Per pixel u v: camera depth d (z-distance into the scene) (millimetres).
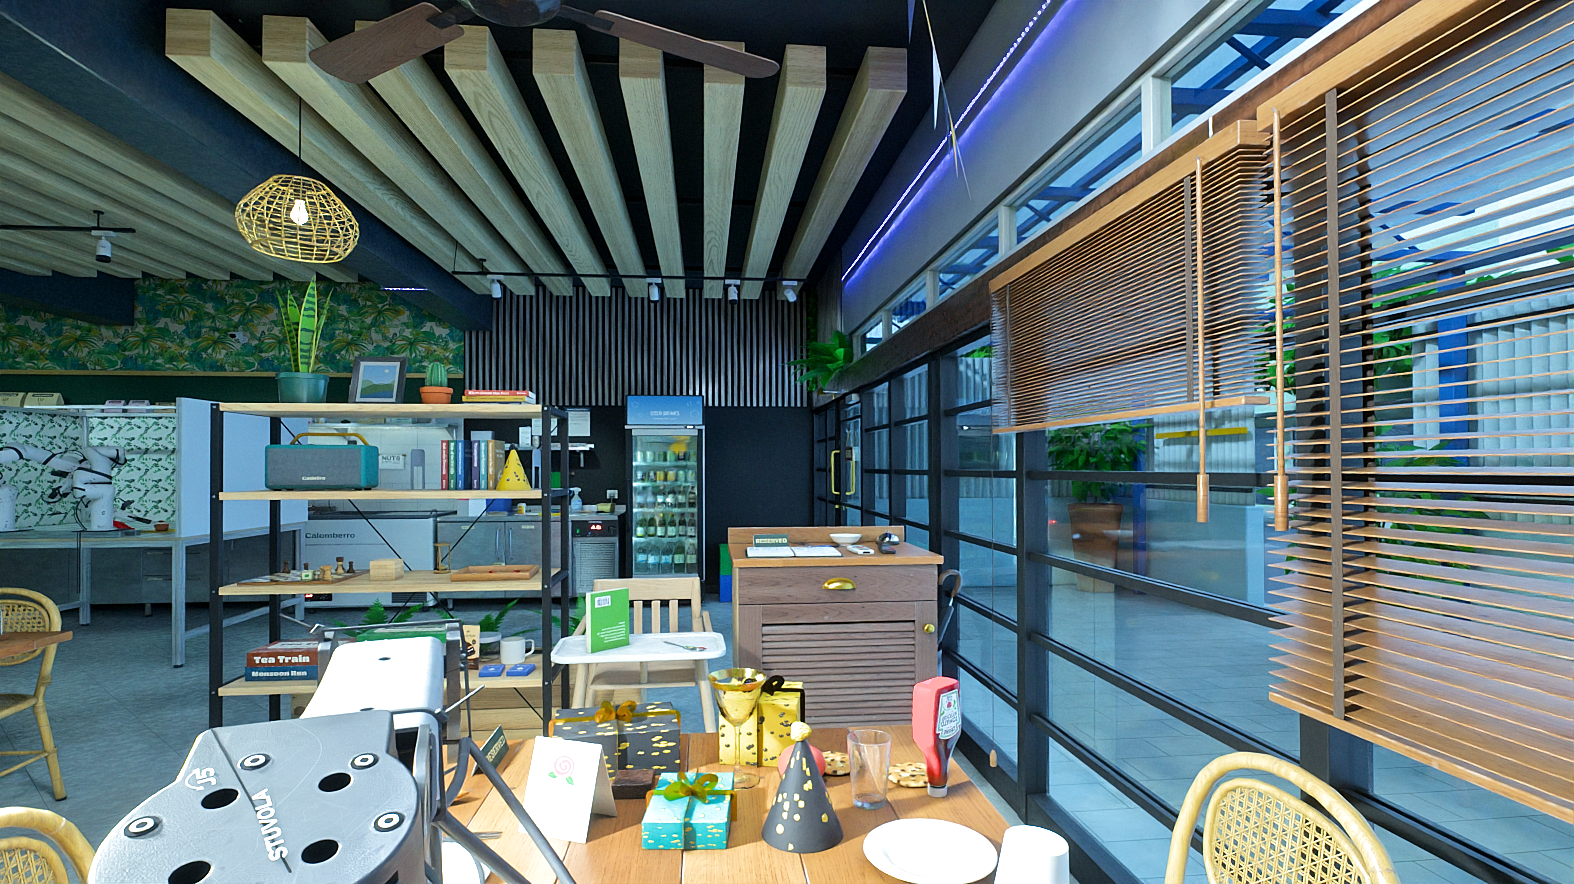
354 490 2420
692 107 3331
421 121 2868
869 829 1035
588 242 4723
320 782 179
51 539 4124
